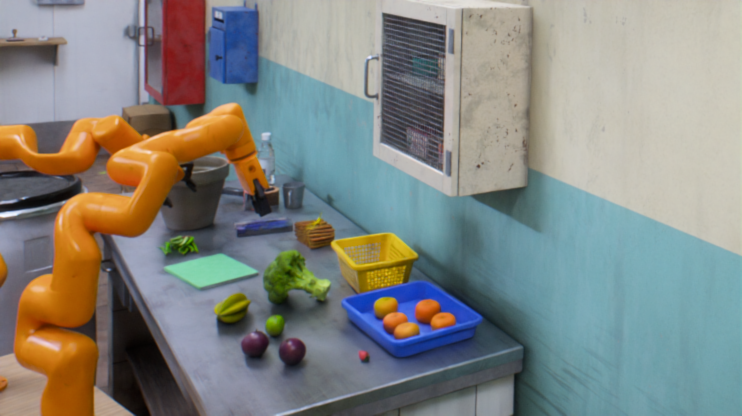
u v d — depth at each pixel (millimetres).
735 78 1673
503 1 2358
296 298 2499
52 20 6897
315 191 3578
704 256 1749
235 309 2309
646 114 1886
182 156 2124
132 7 7227
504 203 2371
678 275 1812
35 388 2269
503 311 2385
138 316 3356
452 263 2620
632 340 1938
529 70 2250
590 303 2062
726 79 1692
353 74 3227
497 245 2405
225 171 3081
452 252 2619
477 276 2498
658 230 1861
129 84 7260
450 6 2160
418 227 2805
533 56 2243
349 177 3275
